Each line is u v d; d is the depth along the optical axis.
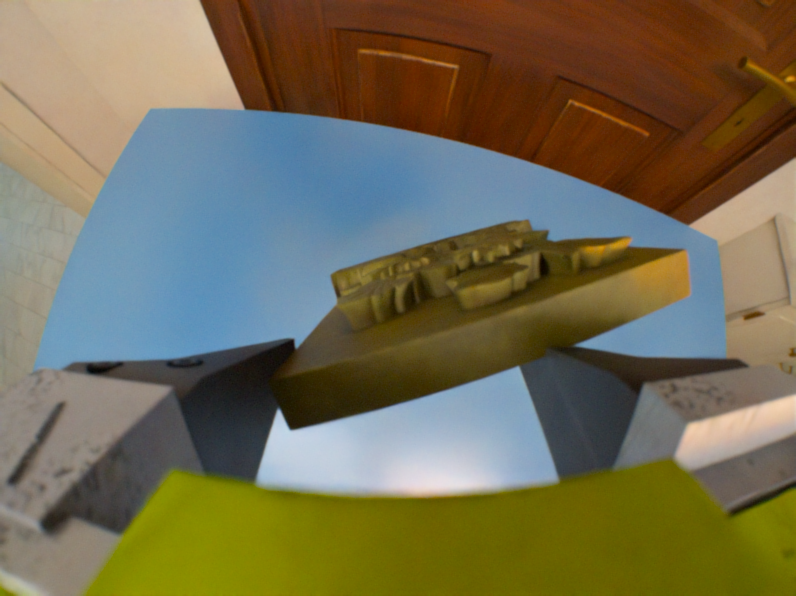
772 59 0.236
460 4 0.361
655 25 0.286
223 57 0.492
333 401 0.080
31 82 0.408
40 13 0.345
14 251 1.204
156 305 0.405
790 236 0.437
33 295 1.150
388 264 0.135
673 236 0.474
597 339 0.420
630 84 0.391
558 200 0.474
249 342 0.400
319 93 0.592
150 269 0.417
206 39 0.465
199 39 0.464
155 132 0.484
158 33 0.442
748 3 0.202
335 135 0.485
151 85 0.585
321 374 0.079
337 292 0.191
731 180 0.446
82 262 0.415
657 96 0.388
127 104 0.651
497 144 0.631
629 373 0.050
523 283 0.093
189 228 0.436
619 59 0.360
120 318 0.396
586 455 0.057
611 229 0.467
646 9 0.272
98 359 0.379
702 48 0.281
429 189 0.465
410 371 0.080
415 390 0.081
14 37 0.329
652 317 0.433
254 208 0.447
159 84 0.583
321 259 0.431
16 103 0.387
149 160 0.467
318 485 0.360
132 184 0.454
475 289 0.087
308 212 0.448
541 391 0.082
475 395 0.396
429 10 0.381
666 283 0.080
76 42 0.434
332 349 0.092
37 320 1.120
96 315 0.395
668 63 0.328
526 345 0.080
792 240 0.435
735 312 0.582
